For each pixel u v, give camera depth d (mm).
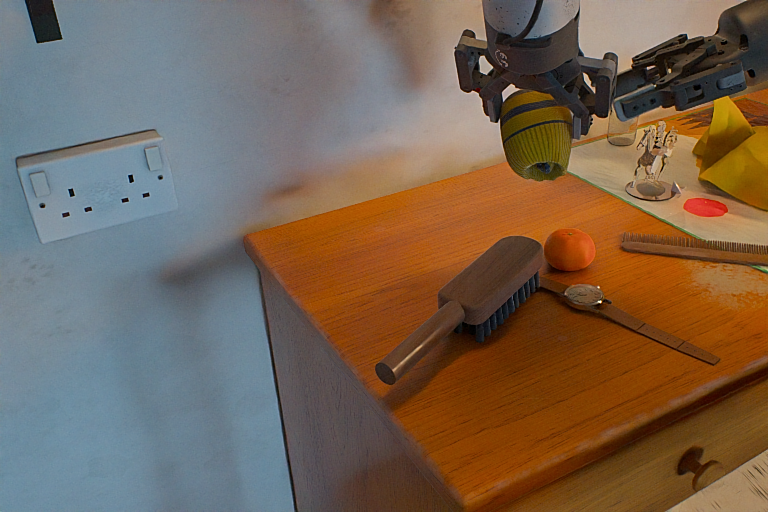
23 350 863
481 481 557
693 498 541
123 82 791
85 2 743
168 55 801
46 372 888
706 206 909
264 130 890
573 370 660
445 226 901
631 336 698
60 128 781
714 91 658
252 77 855
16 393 881
